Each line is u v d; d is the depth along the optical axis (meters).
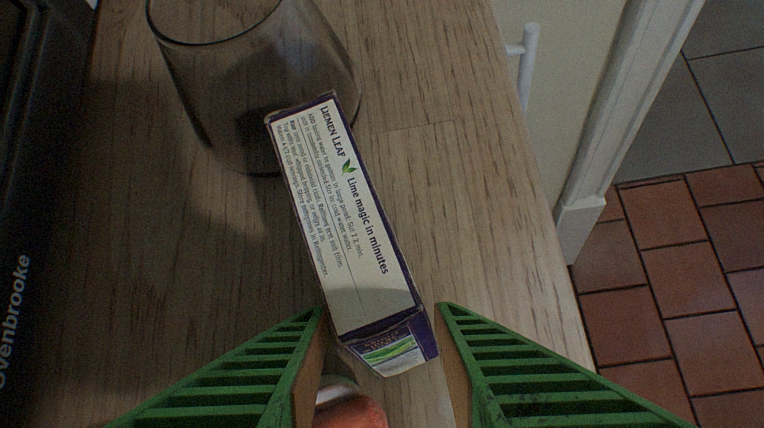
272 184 0.257
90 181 0.273
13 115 0.228
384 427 0.172
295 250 0.240
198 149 0.272
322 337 0.158
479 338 0.135
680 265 1.111
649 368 1.034
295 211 0.166
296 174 0.172
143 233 0.255
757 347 1.025
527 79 0.434
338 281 0.153
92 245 0.256
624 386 1.027
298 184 0.170
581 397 0.098
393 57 0.280
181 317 0.233
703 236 1.130
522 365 0.116
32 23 0.249
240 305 0.232
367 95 0.272
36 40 0.250
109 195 0.267
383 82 0.274
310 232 0.161
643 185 1.207
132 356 0.229
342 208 0.164
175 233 0.252
